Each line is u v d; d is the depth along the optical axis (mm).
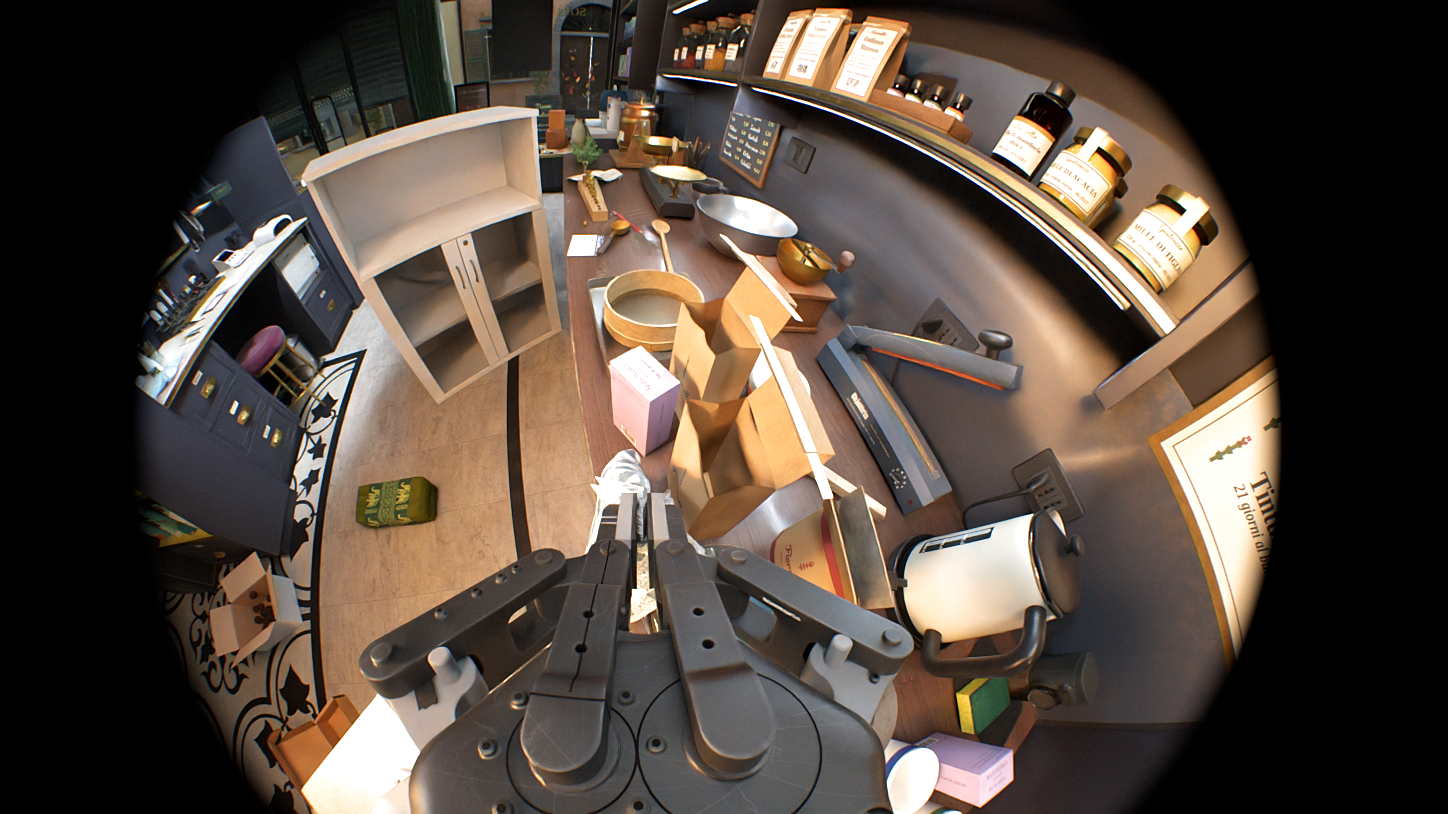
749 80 448
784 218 721
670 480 377
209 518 351
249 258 561
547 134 2300
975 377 328
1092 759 148
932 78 275
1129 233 105
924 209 412
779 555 356
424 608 859
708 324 377
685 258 684
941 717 290
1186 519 133
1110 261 123
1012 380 273
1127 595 197
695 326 319
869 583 244
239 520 485
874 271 563
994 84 202
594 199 731
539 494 1206
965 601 265
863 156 475
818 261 556
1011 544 235
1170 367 150
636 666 53
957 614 273
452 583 940
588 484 1277
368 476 1017
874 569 240
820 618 67
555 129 2329
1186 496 135
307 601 669
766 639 81
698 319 358
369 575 835
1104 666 204
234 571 452
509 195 1029
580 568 85
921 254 452
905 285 506
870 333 472
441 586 921
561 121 2269
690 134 1128
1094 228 170
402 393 1256
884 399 480
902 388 575
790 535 348
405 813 130
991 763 167
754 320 232
